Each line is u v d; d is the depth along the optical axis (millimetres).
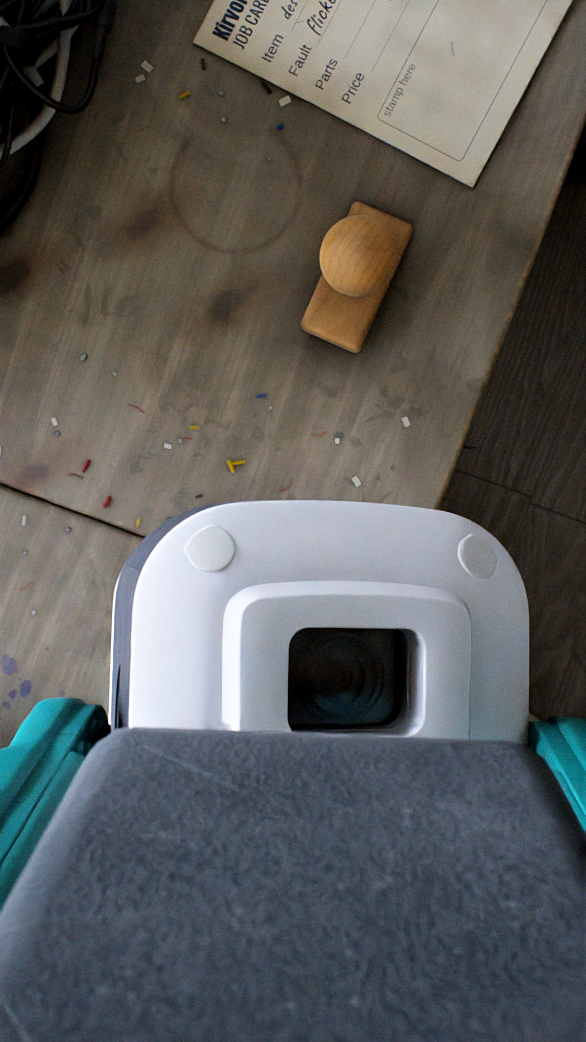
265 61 448
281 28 446
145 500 470
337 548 144
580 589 1399
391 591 142
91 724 150
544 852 51
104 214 461
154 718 138
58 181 461
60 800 124
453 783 58
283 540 143
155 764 60
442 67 443
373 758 62
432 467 459
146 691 139
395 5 442
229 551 140
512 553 1402
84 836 51
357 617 140
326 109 448
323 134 451
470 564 149
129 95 456
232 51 449
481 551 151
